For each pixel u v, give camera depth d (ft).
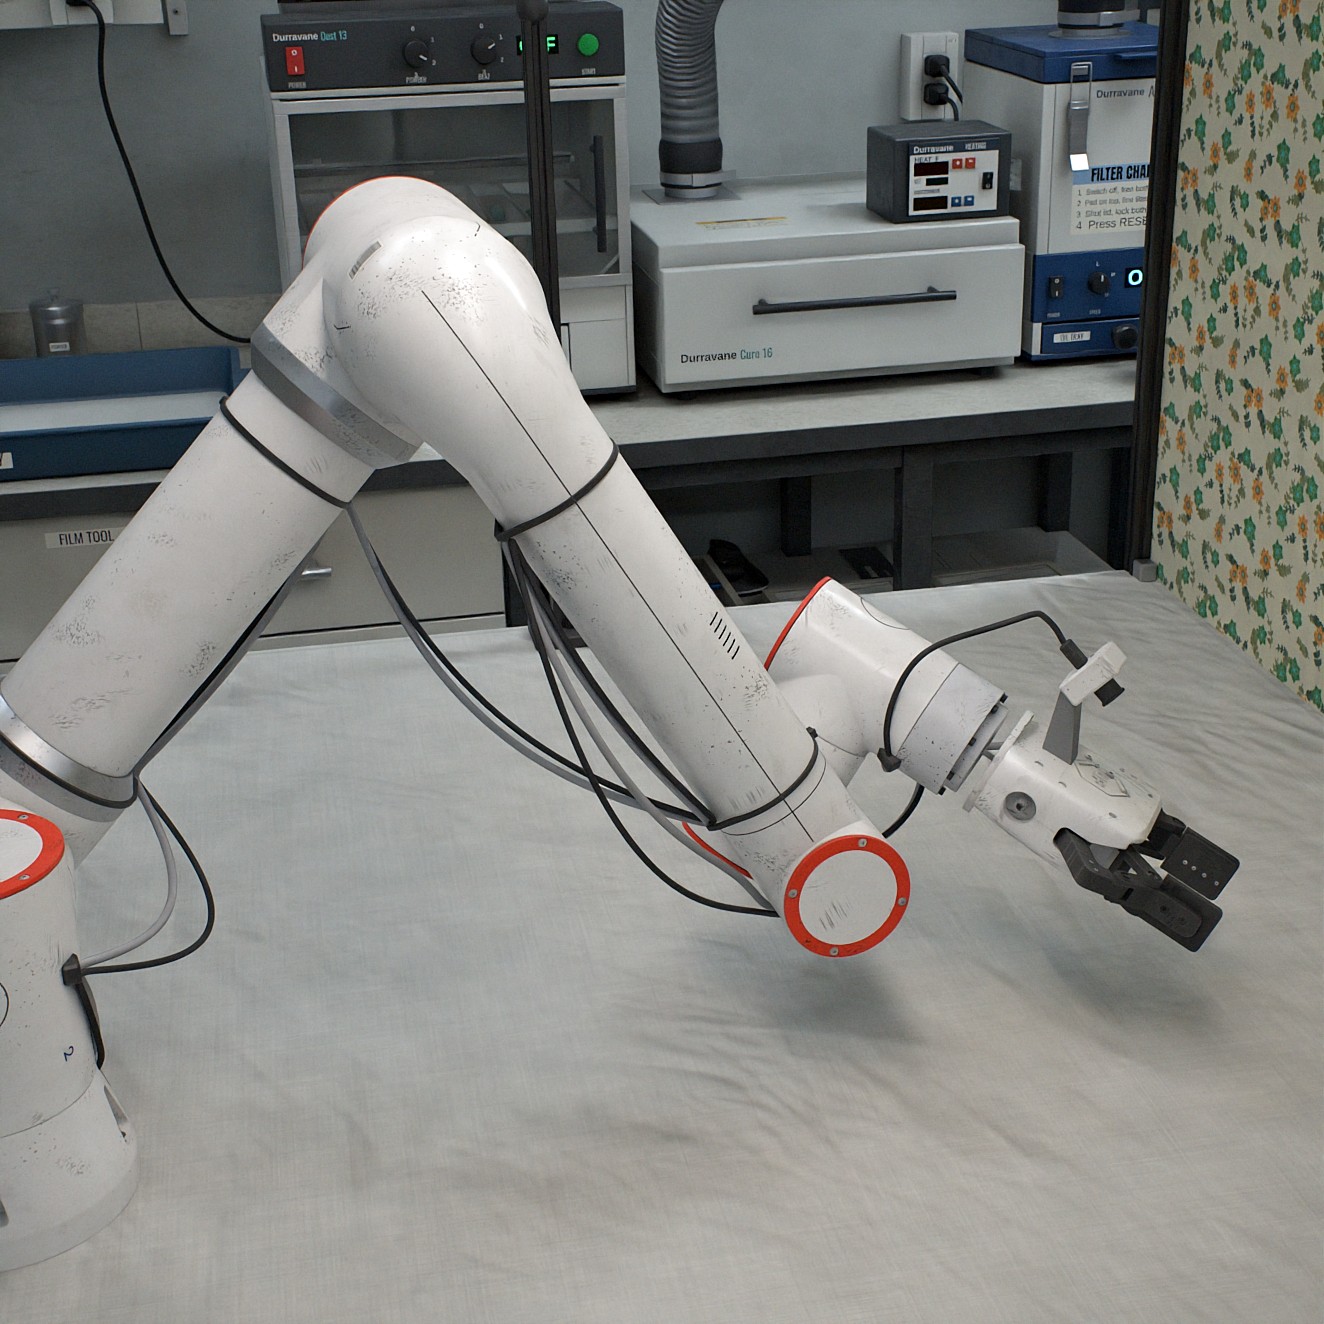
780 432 8.349
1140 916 4.201
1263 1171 3.923
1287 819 5.252
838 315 8.699
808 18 9.997
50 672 4.007
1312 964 4.605
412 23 8.059
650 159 10.079
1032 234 8.941
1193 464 6.506
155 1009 4.548
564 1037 4.400
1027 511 11.178
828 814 4.055
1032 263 8.980
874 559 10.604
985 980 4.571
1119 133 8.808
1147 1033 4.363
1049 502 10.912
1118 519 10.983
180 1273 3.727
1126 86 8.742
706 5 8.898
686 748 3.937
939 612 6.646
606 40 8.232
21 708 4.016
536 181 5.965
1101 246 8.973
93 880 5.108
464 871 5.099
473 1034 4.420
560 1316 3.592
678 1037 4.389
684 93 9.244
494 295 3.589
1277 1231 3.761
